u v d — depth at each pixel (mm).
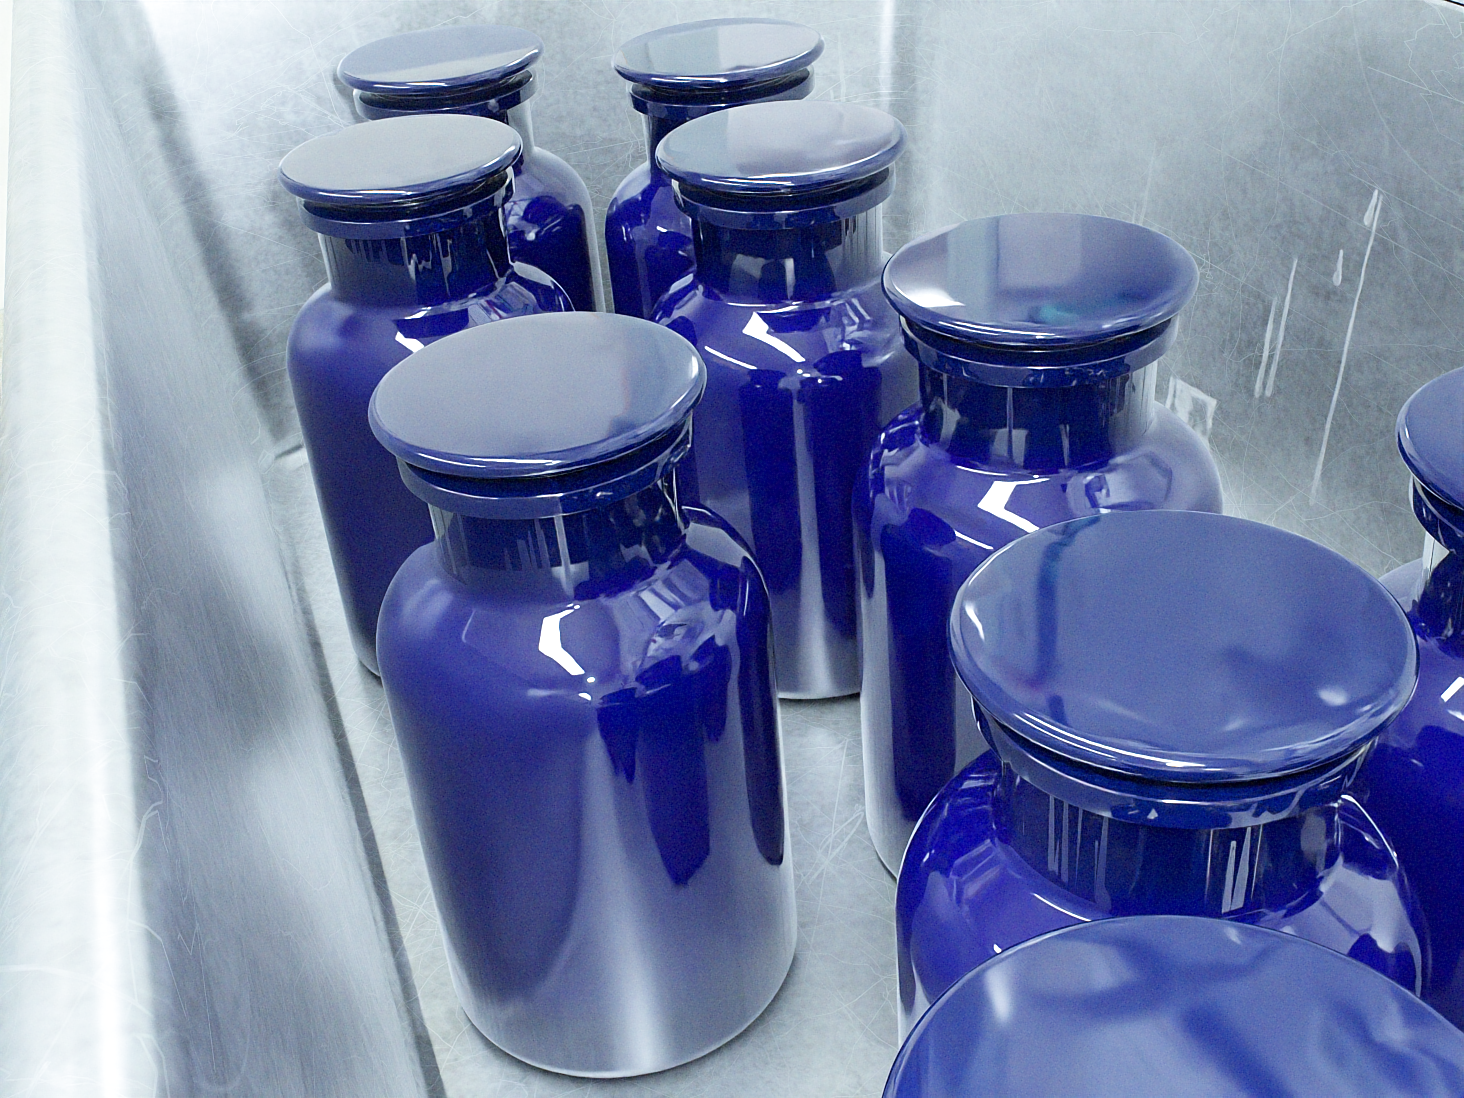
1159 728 287
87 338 377
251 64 761
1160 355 446
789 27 683
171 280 701
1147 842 301
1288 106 597
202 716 335
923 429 480
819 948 524
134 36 739
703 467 587
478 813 435
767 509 584
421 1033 505
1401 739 373
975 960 324
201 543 448
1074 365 434
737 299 570
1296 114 594
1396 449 568
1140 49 677
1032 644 310
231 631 442
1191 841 299
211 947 257
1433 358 546
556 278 707
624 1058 475
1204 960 242
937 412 466
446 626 426
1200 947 244
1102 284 445
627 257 682
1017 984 241
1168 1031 231
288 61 766
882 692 504
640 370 422
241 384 801
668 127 662
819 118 581
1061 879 318
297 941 352
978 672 305
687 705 423
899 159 872
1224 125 632
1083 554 335
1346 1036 229
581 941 451
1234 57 622
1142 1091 223
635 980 460
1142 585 324
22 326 380
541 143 817
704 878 452
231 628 445
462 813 439
